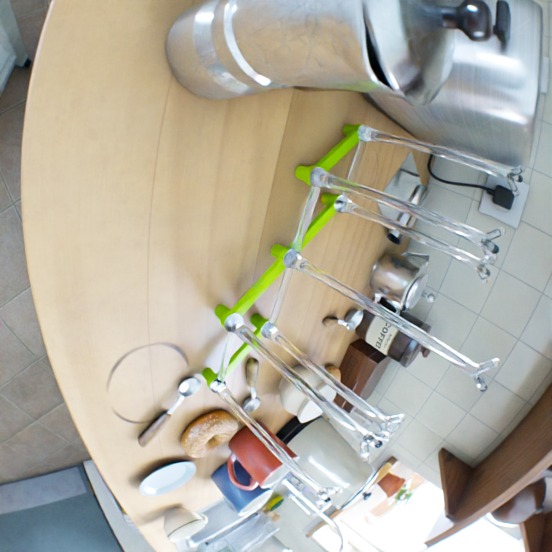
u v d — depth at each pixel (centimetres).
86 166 14.0
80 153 13.3
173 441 32.3
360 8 5.2
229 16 9.1
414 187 43.8
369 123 29.9
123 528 101.1
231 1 8.7
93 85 11.7
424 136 33.5
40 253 14.0
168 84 14.8
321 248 34.6
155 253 20.3
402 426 60.7
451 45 7.0
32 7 34.9
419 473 57.8
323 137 26.3
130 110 14.1
